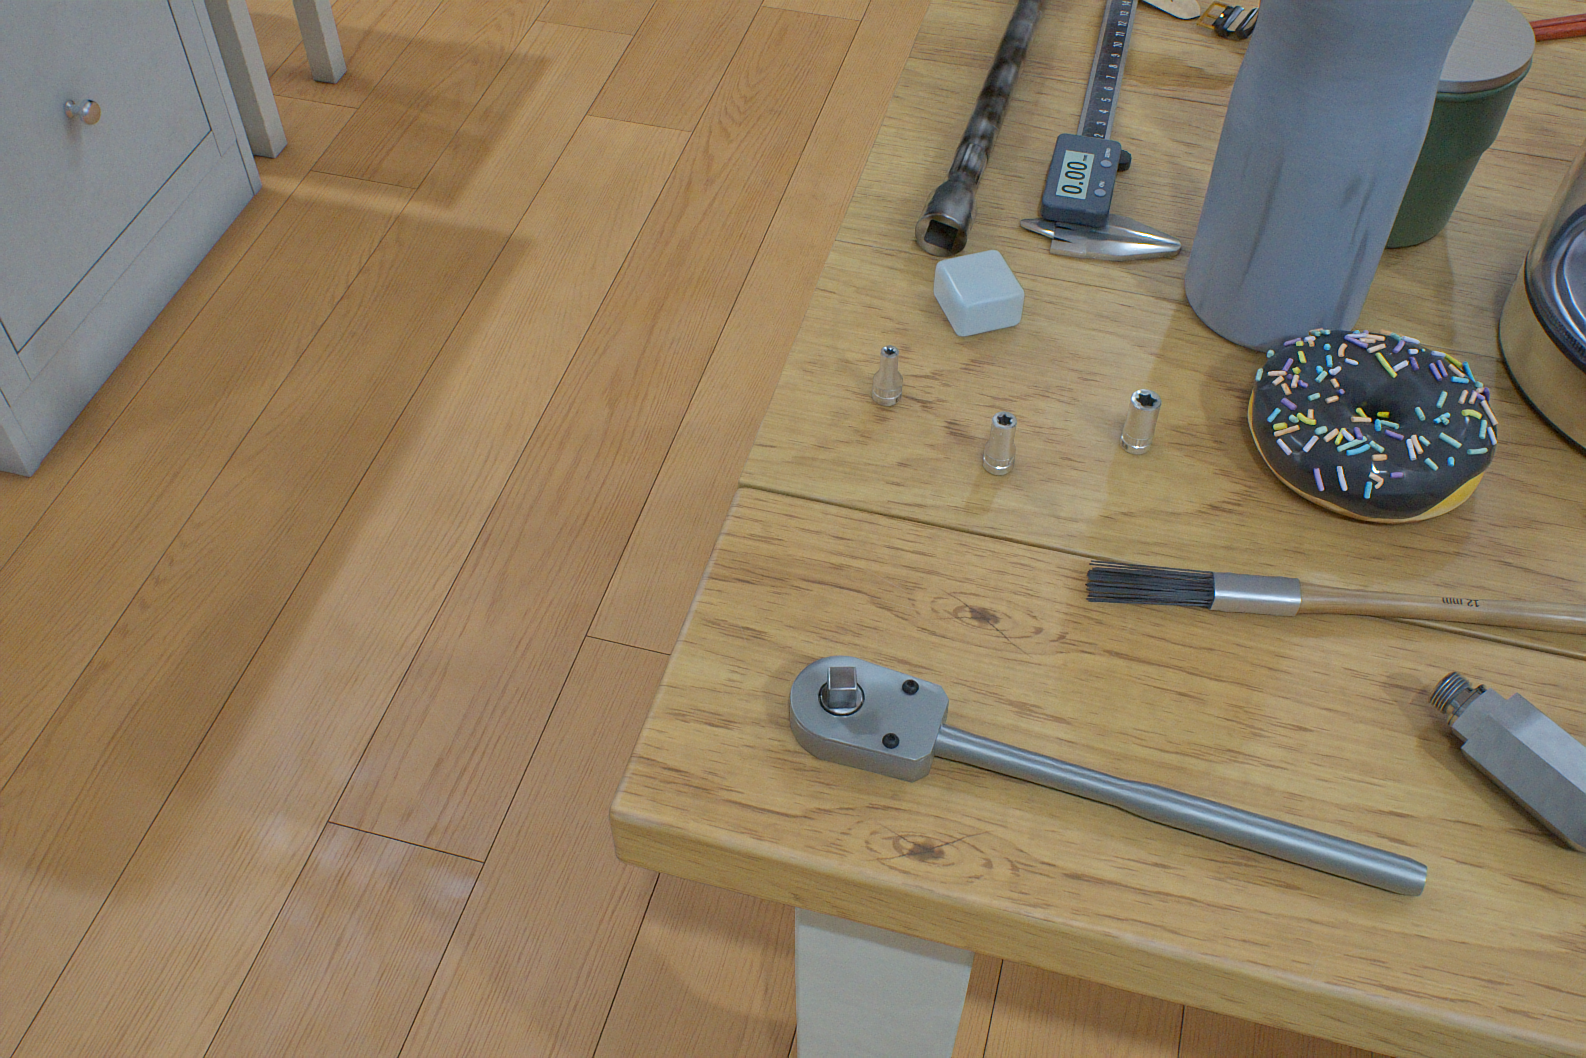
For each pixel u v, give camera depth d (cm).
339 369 170.9
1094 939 47.3
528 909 128.9
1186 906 47.6
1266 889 48.0
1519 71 61.2
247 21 183.6
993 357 63.5
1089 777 49.4
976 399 61.9
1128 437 59.5
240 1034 121.9
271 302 178.2
